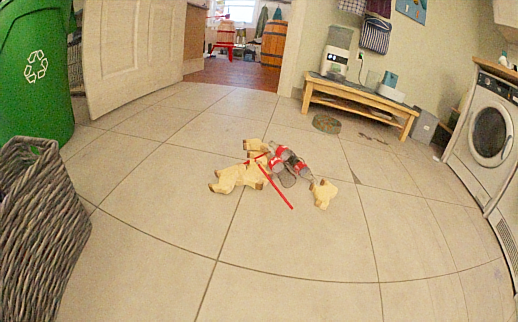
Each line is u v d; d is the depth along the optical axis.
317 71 1.432
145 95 1.286
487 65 0.440
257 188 0.547
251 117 1.074
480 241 0.392
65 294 0.177
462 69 0.957
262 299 0.314
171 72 1.497
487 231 0.431
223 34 3.323
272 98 1.482
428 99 1.274
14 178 0.202
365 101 1.111
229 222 0.470
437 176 0.834
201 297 0.298
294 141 0.892
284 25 2.703
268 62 3.134
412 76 1.221
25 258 0.096
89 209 0.391
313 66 1.416
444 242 0.428
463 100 1.028
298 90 1.547
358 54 1.266
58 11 0.265
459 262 0.340
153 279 0.303
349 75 1.387
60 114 0.542
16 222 0.096
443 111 1.271
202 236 0.421
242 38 4.380
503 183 0.402
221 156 0.710
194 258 0.369
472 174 0.713
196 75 2.060
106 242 0.335
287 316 0.286
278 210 0.526
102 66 0.773
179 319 0.249
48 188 0.194
